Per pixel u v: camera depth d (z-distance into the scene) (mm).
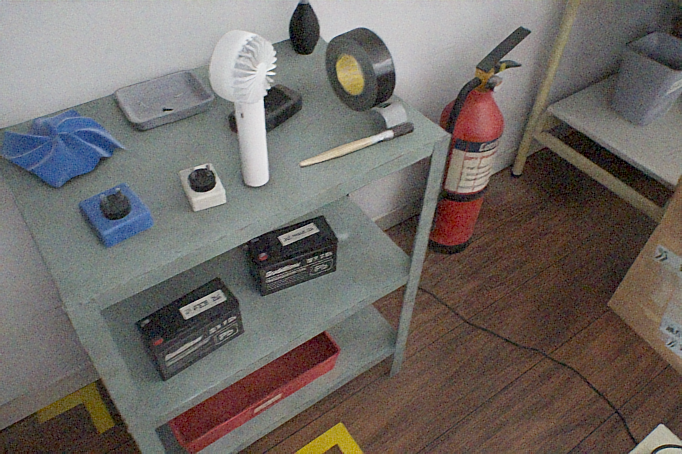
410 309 1201
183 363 929
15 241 1008
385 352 1277
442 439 1290
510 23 1470
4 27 789
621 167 1960
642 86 1574
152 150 825
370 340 1296
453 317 1516
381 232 1168
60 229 715
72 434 1268
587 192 1868
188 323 893
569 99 1732
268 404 1155
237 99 656
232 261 1103
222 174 795
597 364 1434
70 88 897
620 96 1647
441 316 1517
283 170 805
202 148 832
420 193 1733
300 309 1033
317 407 1331
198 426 1143
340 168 812
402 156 838
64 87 890
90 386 1346
